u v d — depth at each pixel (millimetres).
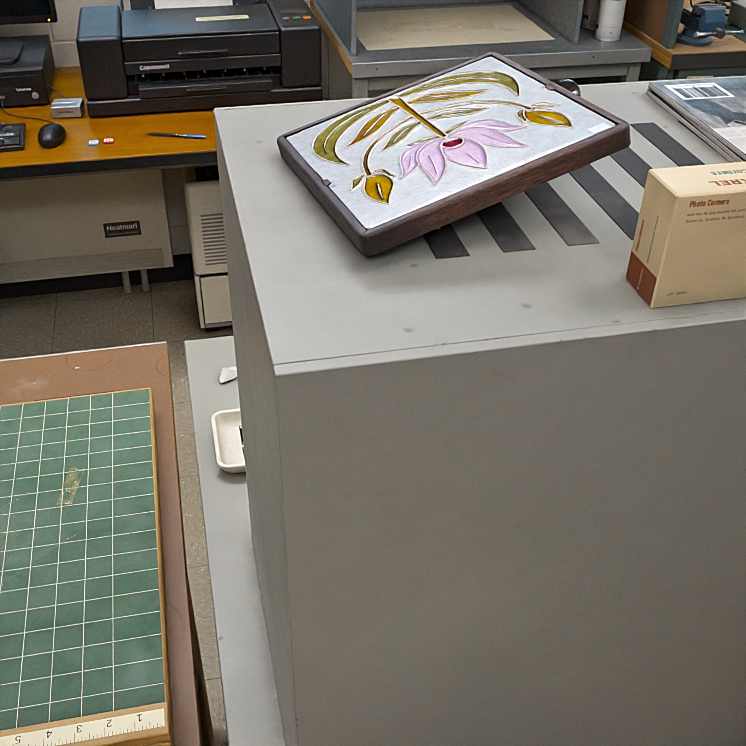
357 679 554
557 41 2306
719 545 555
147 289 2992
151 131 2170
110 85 2183
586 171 577
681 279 442
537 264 482
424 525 483
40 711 728
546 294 458
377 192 493
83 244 2776
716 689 666
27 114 2246
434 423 440
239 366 730
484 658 571
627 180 569
